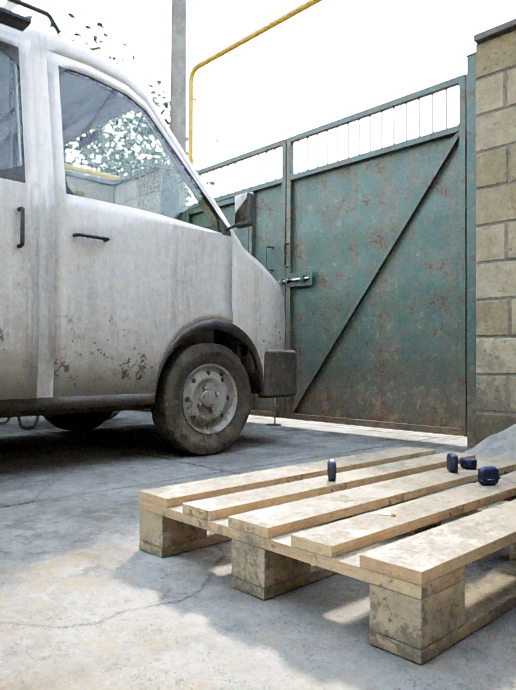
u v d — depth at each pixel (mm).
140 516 1521
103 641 1024
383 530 1186
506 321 3180
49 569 1375
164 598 1211
